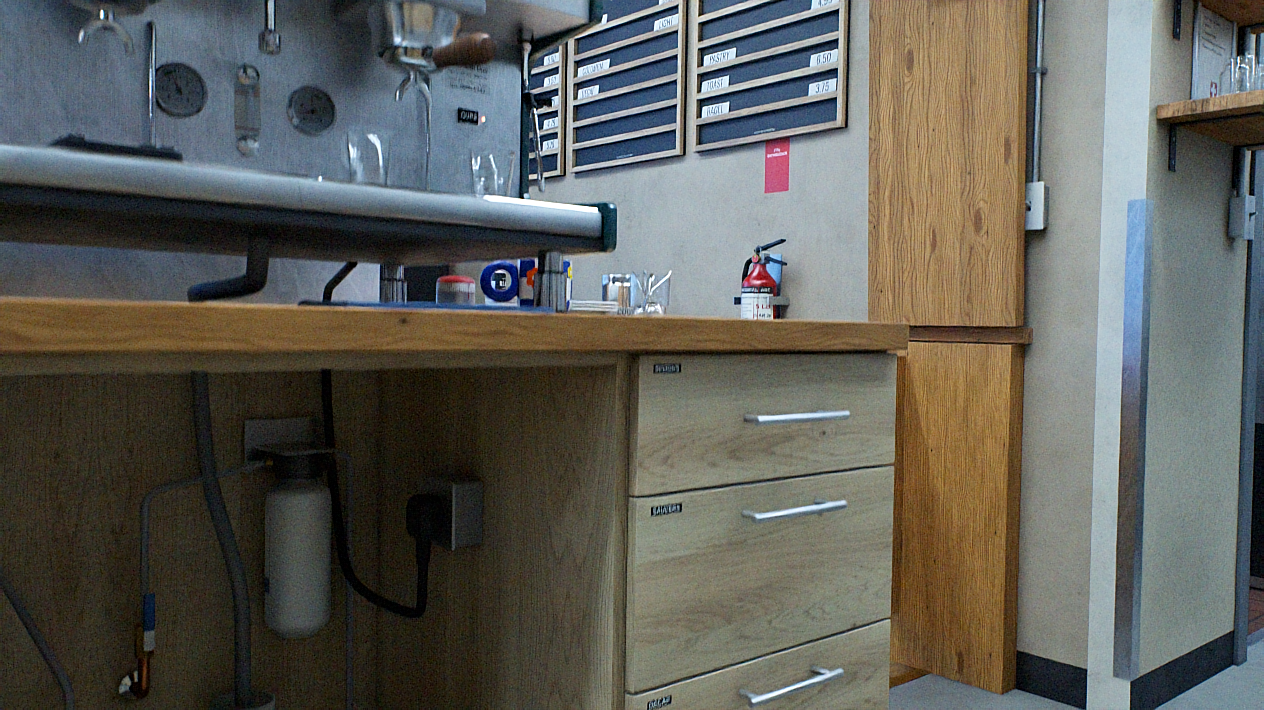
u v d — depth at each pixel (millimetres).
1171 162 2388
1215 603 2684
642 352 1306
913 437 2704
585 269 3891
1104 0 2385
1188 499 2541
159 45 1088
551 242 1207
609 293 2047
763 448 1438
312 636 1708
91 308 846
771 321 1410
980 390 2555
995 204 2490
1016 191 2448
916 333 2724
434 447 1629
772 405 1447
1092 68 2406
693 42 3433
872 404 1605
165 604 1551
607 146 3766
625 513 1297
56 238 1219
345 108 1228
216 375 1589
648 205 3612
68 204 870
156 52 1086
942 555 2640
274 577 1560
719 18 3322
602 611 1304
